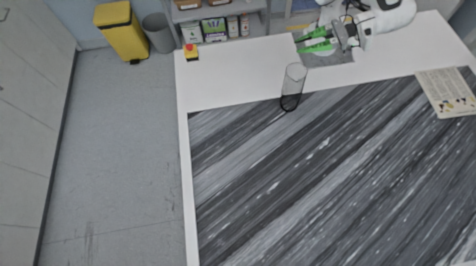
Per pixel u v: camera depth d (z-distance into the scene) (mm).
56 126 1990
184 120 1128
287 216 924
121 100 2276
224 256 870
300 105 1142
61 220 1808
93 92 2329
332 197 949
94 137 2111
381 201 936
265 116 1122
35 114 1797
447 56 1245
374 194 949
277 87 1194
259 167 1014
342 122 1095
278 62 1265
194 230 913
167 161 1989
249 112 1135
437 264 837
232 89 1198
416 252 855
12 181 1530
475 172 974
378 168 995
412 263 841
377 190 956
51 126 1935
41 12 2039
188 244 893
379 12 776
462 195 936
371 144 1043
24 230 1555
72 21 2306
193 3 2011
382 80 1191
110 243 1726
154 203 1841
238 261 862
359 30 804
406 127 1073
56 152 2027
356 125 1086
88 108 2248
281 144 1057
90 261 1679
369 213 918
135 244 1717
